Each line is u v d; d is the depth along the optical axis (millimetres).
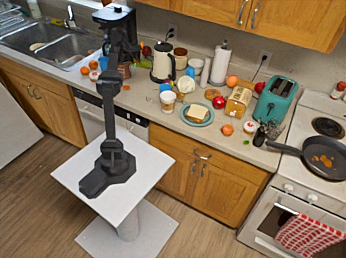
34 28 2087
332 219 1169
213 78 1606
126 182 1156
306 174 1159
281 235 1365
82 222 1838
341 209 1119
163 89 1452
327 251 1509
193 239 1802
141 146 1315
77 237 1749
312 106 1496
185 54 1640
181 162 1565
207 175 1517
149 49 1744
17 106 2020
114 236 1770
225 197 1574
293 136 1332
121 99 1459
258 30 1110
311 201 1132
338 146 1243
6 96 1958
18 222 1809
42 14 2213
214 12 1154
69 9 1771
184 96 1517
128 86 1537
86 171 1184
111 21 1481
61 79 1589
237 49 1567
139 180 1168
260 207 1381
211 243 1790
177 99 1492
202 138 1291
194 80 1625
